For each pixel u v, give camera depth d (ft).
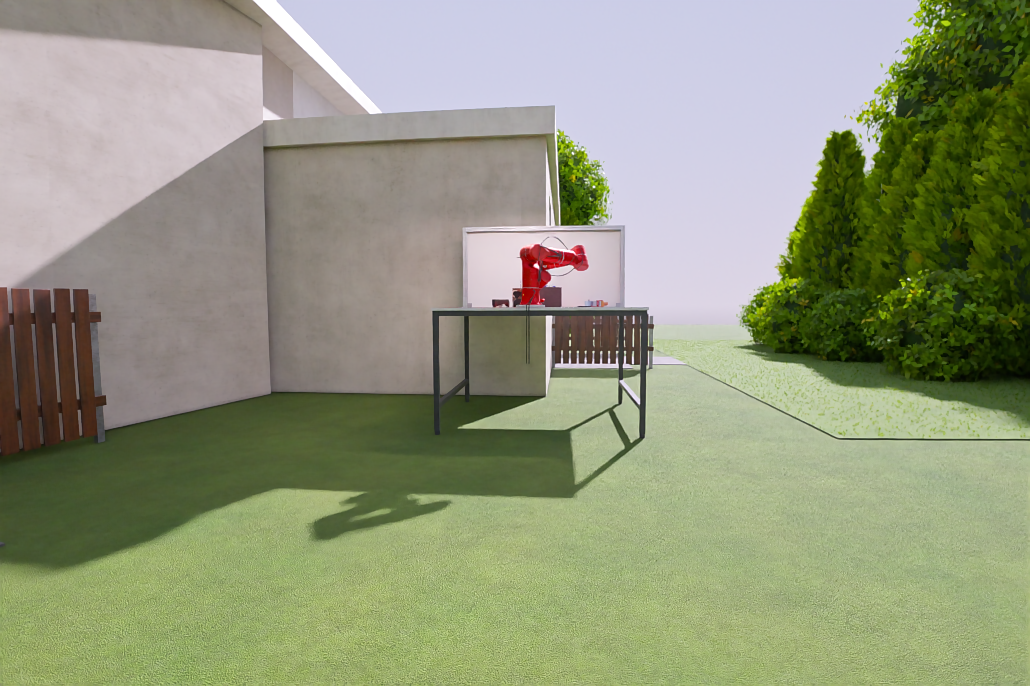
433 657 4.324
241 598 5.173
